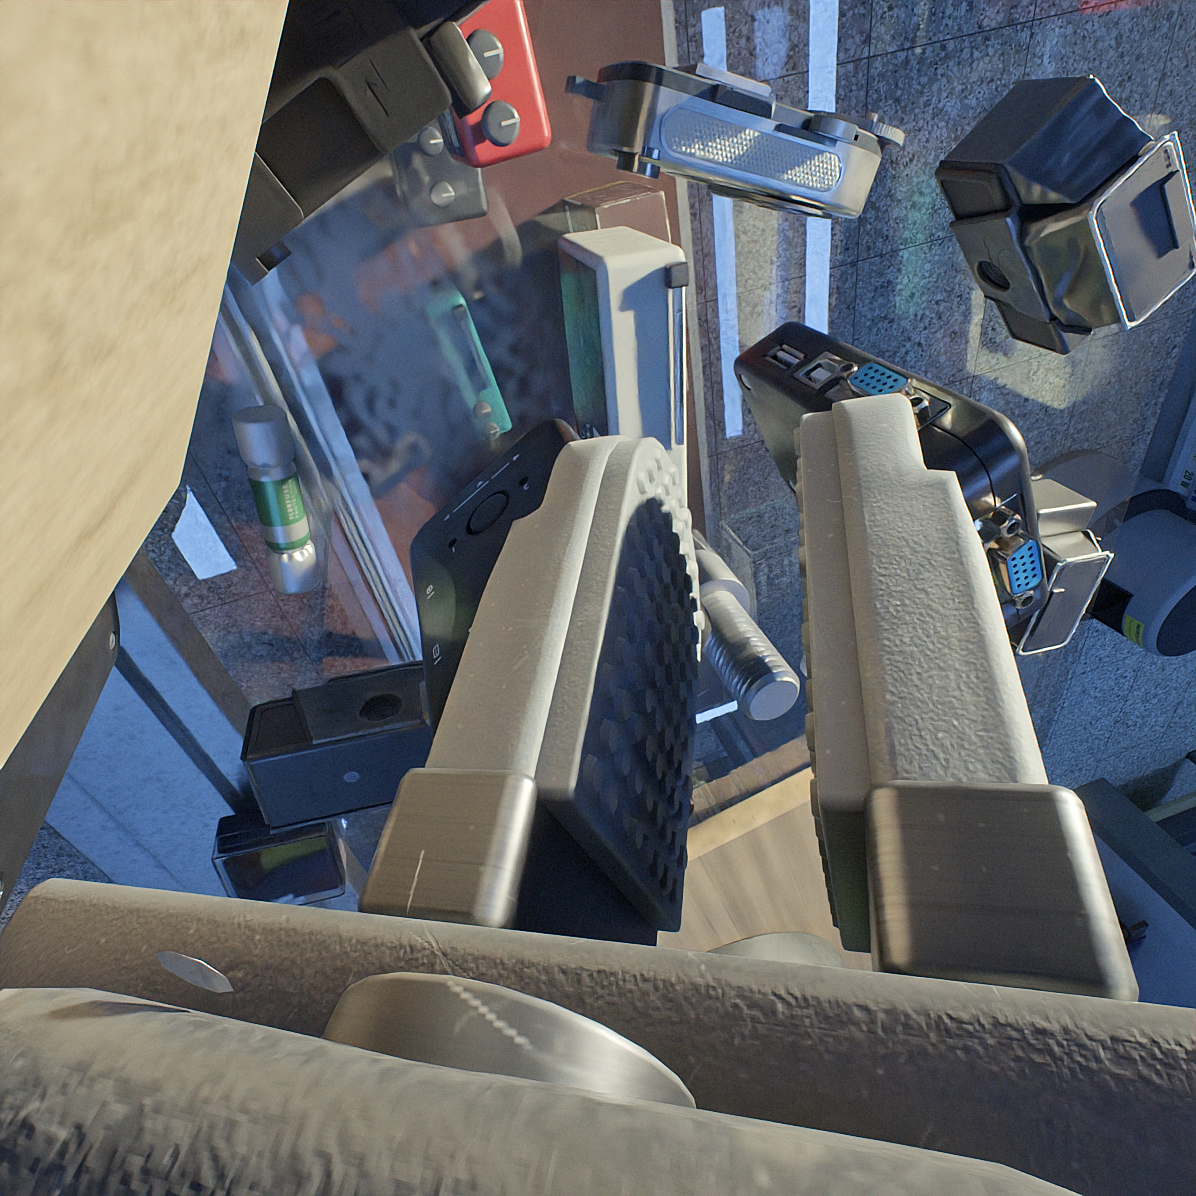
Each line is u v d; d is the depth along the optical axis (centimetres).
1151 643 144.2
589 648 5.7
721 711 180.0
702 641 13.7
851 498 5.8
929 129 113.6
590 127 16.1
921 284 128.8
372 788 20.8
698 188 108.2
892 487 5.7
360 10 12.5
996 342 141.0
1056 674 218.3
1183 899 230.4
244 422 16.9
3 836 13.3
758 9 97.5
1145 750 268.1
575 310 40.0
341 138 13.8
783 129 14.8
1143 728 257.1
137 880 26.8
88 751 23.1
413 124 13.7
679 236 66.5
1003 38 109.2
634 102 14.0
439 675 15.1
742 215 112.4
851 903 5.7
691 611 9.1
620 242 36.7
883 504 5.6
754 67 101.3
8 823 13.5
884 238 121.7
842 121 14.8
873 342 132.6
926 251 125.4
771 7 97.8
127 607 21.4
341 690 21.2
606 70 15.1
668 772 7.5
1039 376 149.3
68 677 16.2
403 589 79.0
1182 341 155.9
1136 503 148.6
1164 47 117.5
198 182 5.5
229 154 6.1
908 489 5.7
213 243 6.6
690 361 73.9
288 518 18.5
